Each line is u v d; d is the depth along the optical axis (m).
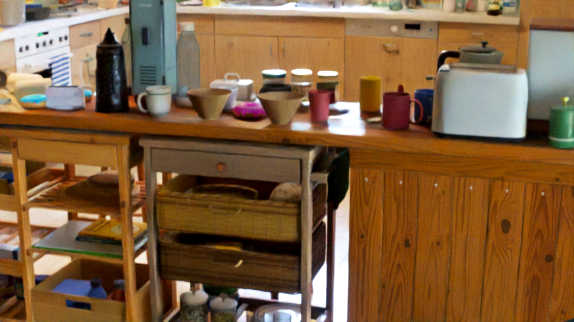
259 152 2.582
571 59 2.432
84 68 5.475
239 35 5.846
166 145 2.662
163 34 2.833
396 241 2.546
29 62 4.855
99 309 2.914
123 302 2.883
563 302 2.448
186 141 2.649
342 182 2.772
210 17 5.871
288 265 2.667
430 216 2.497
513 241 2.446
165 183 2.809
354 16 5.553
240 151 2.598
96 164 2.764
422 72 5.561
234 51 5.884
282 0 6.274
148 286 3.046
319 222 2.847
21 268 2.961
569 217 2.382
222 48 5.903
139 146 2.901
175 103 2.931
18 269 2.965
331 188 2.742
